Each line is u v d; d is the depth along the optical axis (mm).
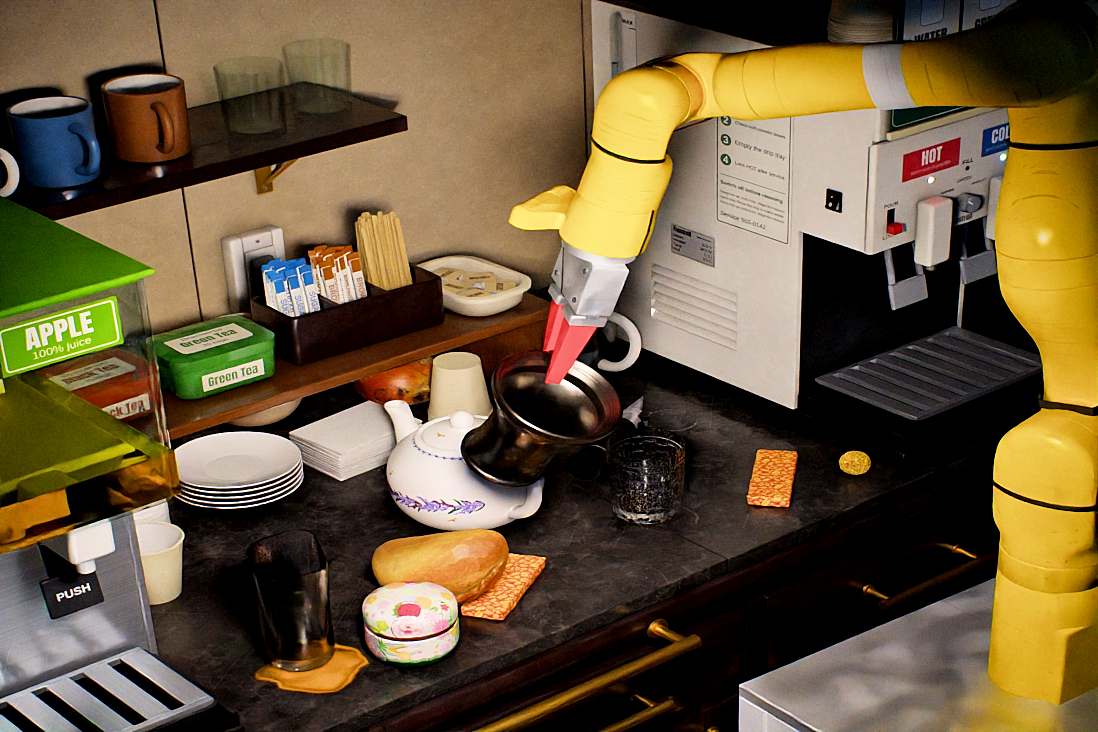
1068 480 1846
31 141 2244
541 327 2541
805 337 2507
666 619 2249
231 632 2184
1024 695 1991
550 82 2833
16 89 2368
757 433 2553
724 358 2607
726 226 2508
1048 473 1852
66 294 1700
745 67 1810
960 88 1717
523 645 2149
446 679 2100
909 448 2439
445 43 2701
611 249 1937
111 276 1727
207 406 2315
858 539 2403
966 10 2267
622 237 1930
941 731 1948
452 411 2568
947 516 2527
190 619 2208
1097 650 1976
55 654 1998
